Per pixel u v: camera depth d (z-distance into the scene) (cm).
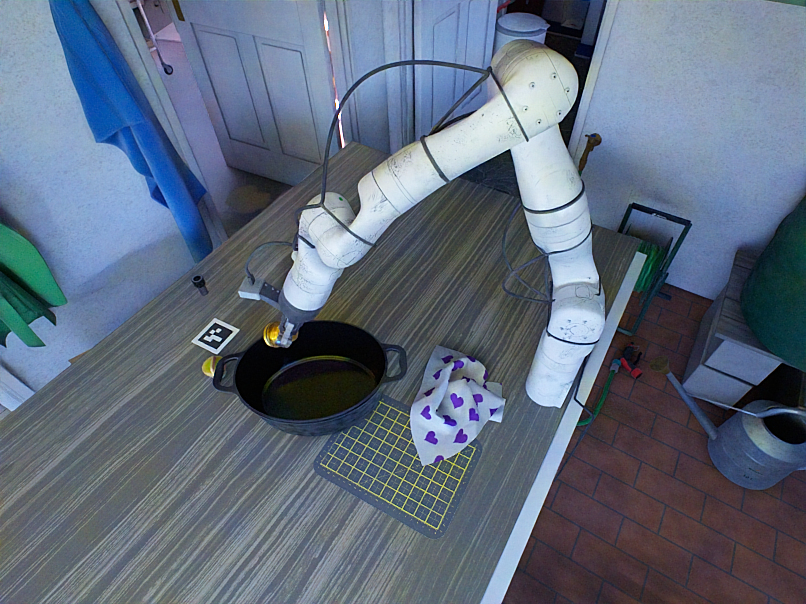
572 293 83.0
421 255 135.9
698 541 160.4
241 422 103.2
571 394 106.9
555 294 86.6
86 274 148.7
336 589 82.8
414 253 136.4
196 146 318.7
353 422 99.1
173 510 91.6
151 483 94.9
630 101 188.6
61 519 90.7
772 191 182.9
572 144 212.3
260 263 134.4
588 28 385.3
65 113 125.8
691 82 173.2
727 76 166.2
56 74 120.6
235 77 247.4
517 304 123.9
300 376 109.8
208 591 82.8
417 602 81.5
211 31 234.0
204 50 244.7
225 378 110.4
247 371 102.3
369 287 128.2
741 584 152.2
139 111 127.9
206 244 162.2
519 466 96.5
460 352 114.4
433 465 96.5
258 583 83.5
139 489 94.2
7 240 113.4
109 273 155.2
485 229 142.8
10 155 119.1
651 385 198.8
